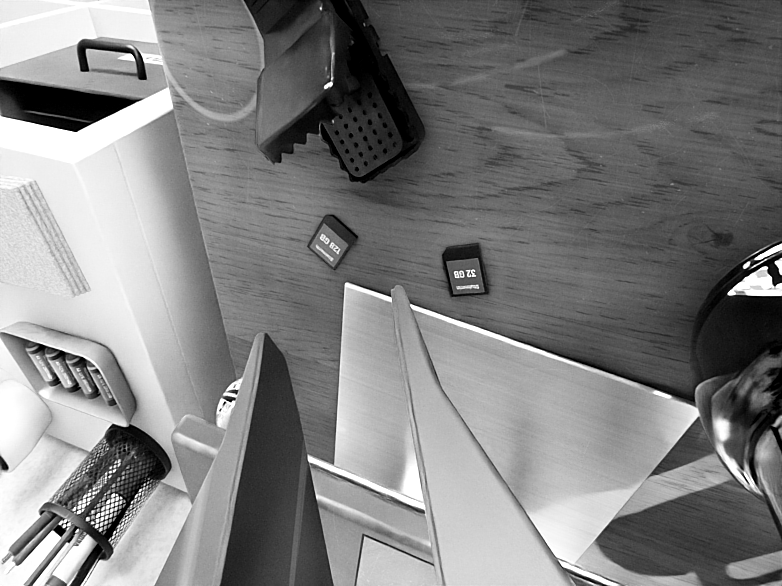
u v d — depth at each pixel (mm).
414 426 87
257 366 112
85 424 536
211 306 482
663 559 367
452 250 269
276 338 370
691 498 320
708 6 174
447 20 206
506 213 248
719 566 350
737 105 188
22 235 335
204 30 246
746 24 173
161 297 405
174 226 404
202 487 95
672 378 271
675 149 204
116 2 706
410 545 196
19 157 313
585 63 198
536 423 319
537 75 206
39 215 327
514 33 200
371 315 314
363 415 379
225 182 299
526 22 196
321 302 331
